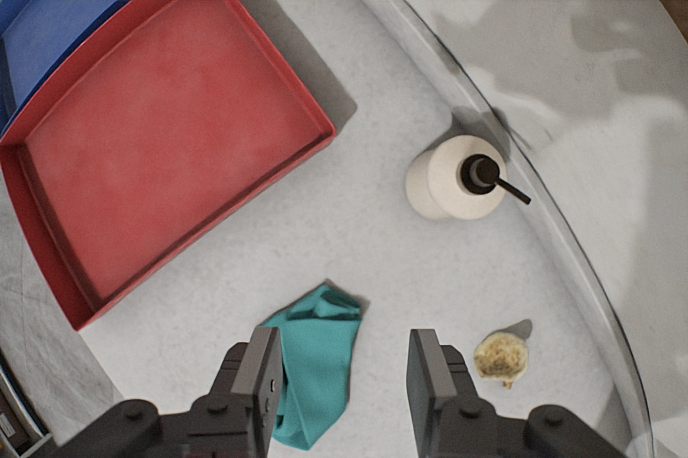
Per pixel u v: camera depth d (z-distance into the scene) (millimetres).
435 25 401
